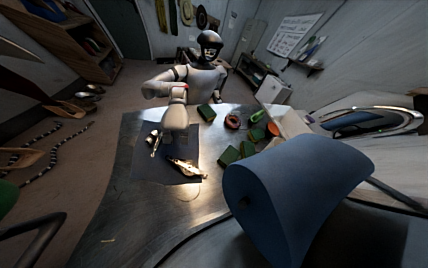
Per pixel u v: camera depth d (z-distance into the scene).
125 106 1.552
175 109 0.313
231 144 0.552
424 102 0.623
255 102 2.638
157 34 2.369
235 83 2.975
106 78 1.643
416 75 1.278
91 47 1.625
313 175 0.105
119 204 0.280
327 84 1.627
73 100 1.291
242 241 0.163
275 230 0.076
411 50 1.294
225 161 0.452
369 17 1.451
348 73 1.504
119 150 0.373
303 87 1.882
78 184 0.879
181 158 0.444
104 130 1.213
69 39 1.311
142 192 0.314
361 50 1.457
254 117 0.646
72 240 0.740
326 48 1.646
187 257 0.184
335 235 0.143
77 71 1.522
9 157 0.942
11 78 0.794
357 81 1.462
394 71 1.336
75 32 1.739
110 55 1.957
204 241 0.201
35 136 1.050
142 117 0.506
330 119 1.290
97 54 1.662
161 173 0.382
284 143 0.168
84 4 1.992
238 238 0.172
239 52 3.125
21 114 1.071
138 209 0.283
